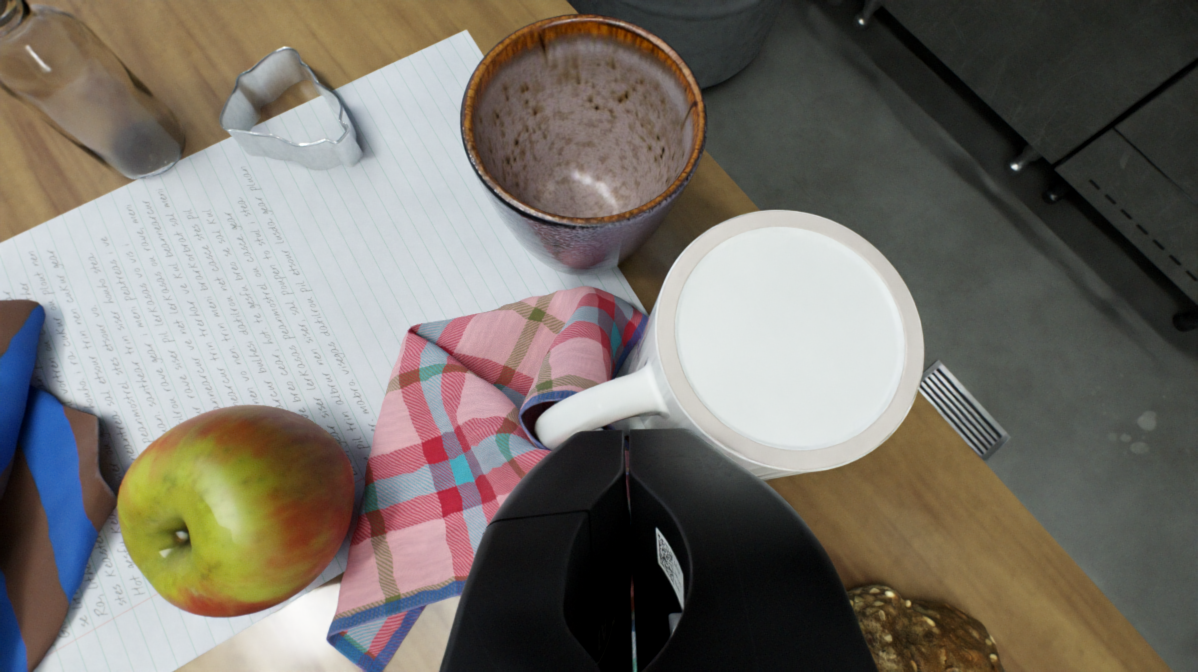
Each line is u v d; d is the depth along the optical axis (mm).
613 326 262
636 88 247
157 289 284
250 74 291
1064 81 1142
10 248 287
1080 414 1258
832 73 1455
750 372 185
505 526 118
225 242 291
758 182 1375
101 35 319
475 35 325
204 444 203
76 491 248
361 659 246
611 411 193
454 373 248
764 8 1230
